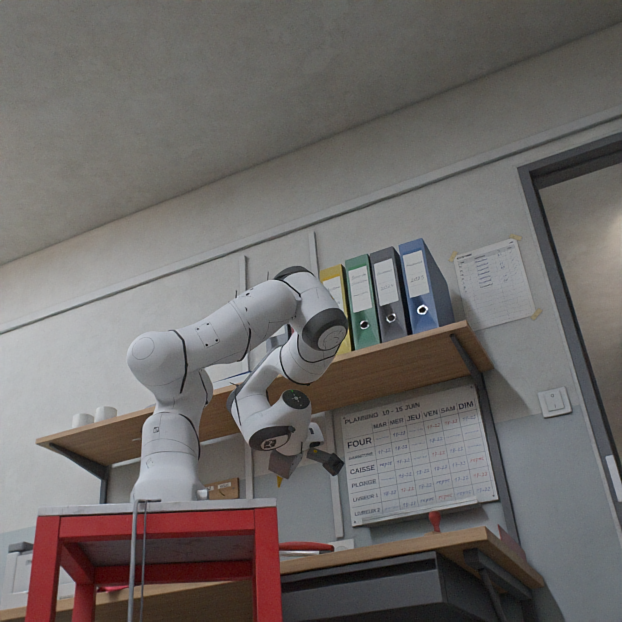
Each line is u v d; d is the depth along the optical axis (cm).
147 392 287.7
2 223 341.0
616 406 563.3
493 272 243.0
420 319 211.5
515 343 228.7
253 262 293.1
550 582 194.7
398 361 218.3
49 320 333.2
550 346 223.3
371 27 260.9
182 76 274.8
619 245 382.6
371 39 265.3
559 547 197.5
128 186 324.3
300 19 256.6
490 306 237.9
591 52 264.9
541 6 257.4
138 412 241.8
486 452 216.4
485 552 157.5
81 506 122.8
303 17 256.0
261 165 316.0
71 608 185.5
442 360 219.3
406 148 283.8
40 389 315.7
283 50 267.3
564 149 251.9
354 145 296.8
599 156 250.1
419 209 268.1
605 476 200.3
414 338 208.1
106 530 121.2
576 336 221.1
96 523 121.7
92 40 259.3
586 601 189.1
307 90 283.7
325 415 245.9
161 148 305.7
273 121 296.3
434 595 148.6
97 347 311.4
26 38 257.1
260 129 299.7
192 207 323.9
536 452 211.2
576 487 202.3
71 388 307.5
